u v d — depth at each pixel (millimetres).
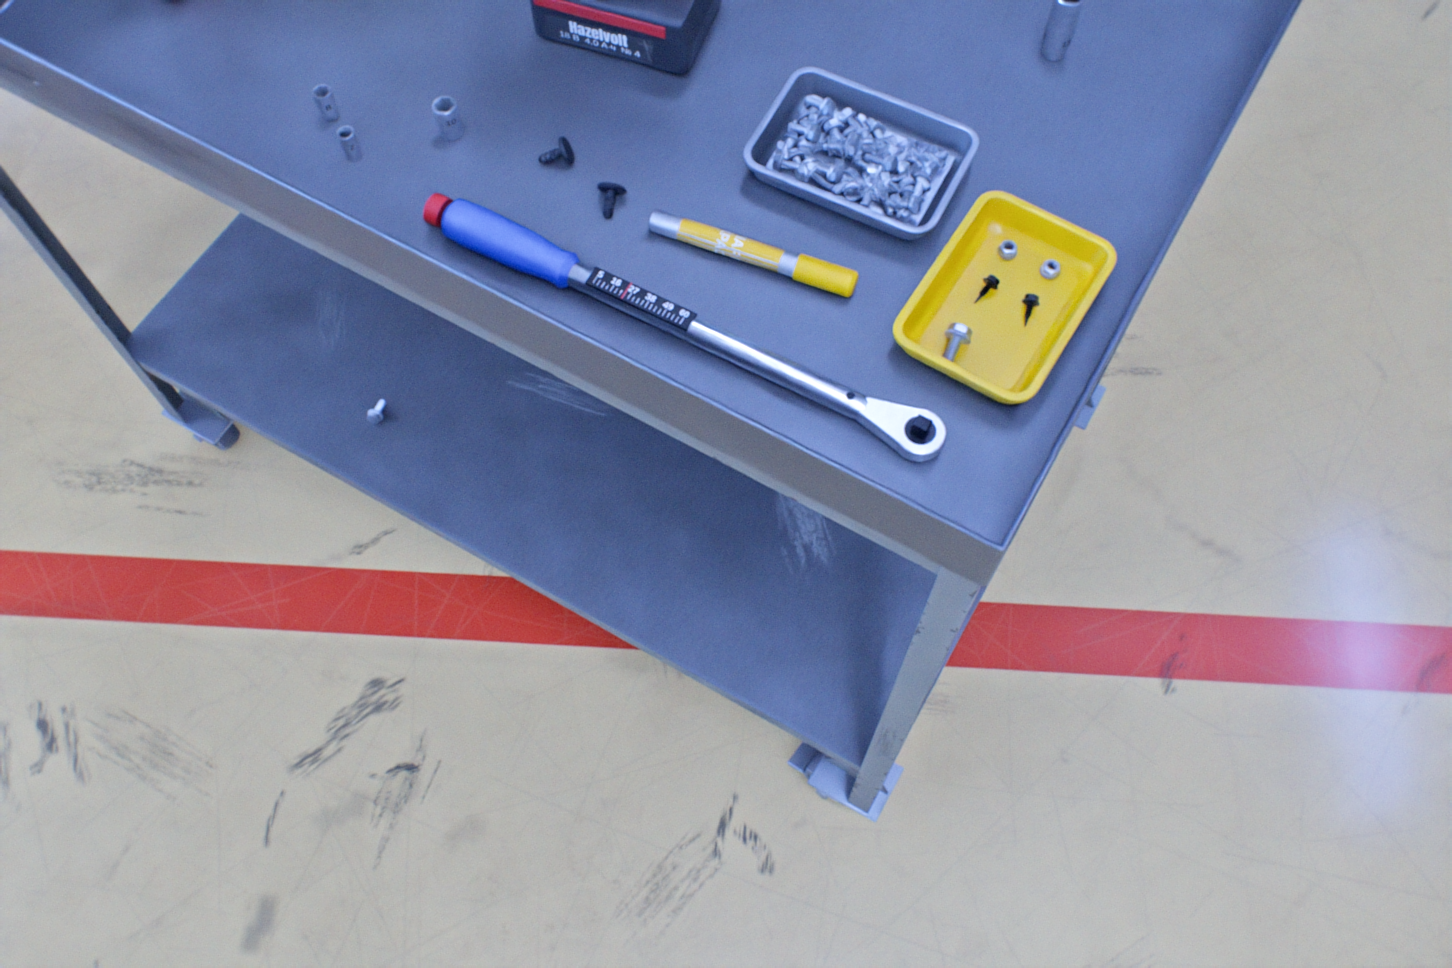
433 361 1486
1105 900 1492
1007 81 944
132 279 1856
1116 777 1551
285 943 1478
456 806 1541
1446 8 2053
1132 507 1697
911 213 874
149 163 956
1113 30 963
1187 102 934
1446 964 1461
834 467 755
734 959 1468
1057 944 1472
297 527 1693
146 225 1895
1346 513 1692
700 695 1596
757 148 898
